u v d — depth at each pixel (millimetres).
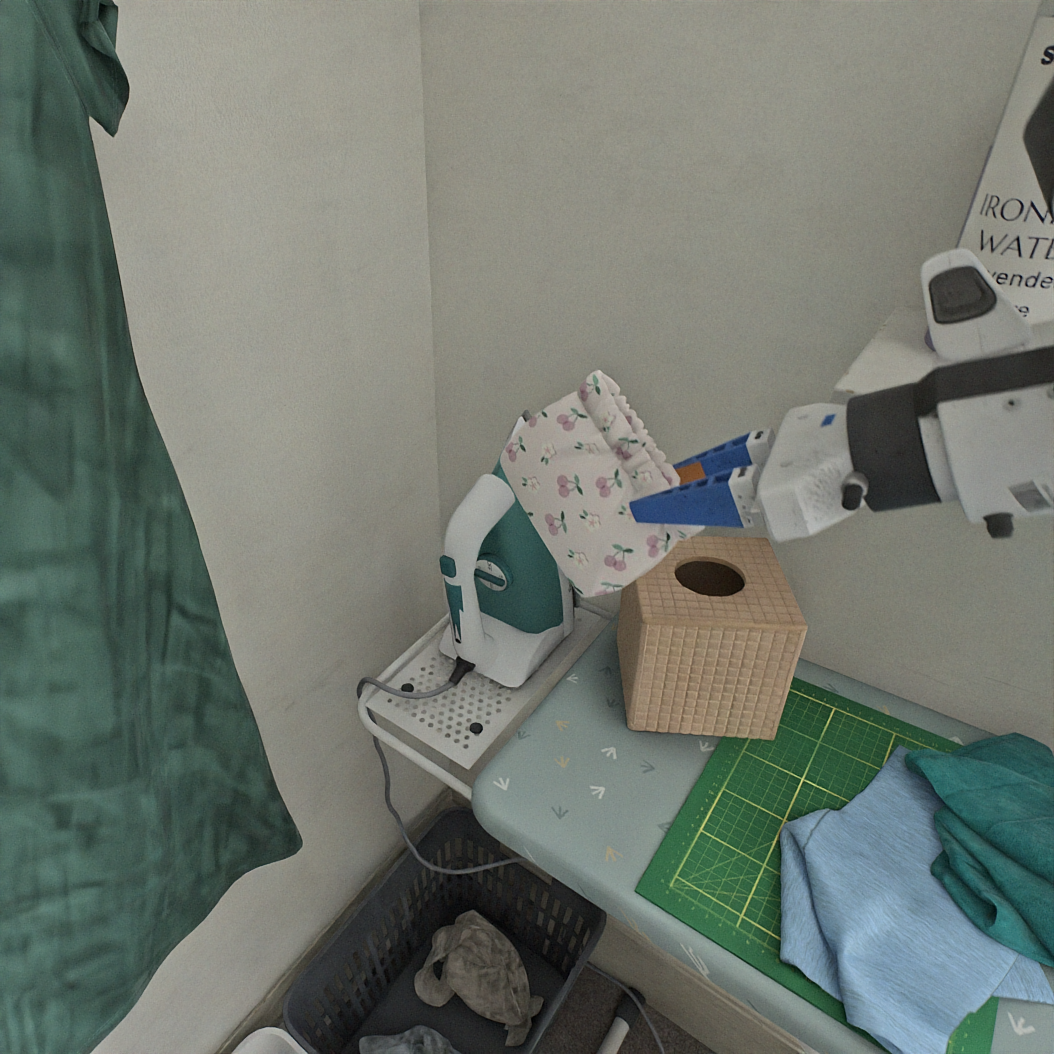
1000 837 546
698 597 630
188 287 628
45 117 422
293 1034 1041
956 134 513
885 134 538
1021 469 320
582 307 761
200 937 940
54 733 550
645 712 672
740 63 575
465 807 1326
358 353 819
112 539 540
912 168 537
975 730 660
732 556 675
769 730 658
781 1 541
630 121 648
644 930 555
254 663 851
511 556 726
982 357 332
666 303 702
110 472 521
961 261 354
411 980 1320
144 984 749
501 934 1300
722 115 600
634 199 676
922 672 705
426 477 1004
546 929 1295
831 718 680
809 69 549
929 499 364
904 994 476
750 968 510
